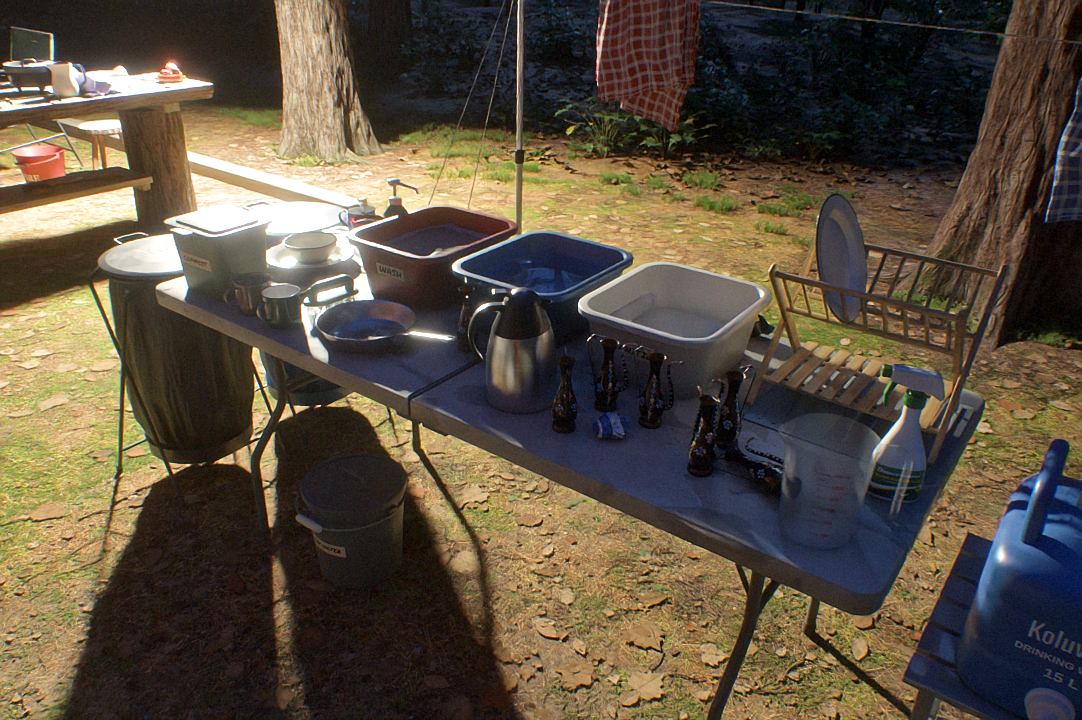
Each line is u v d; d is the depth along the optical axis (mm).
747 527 1318
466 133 7092
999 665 1141
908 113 7347
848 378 1630
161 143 4554
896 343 3672
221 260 1995
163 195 4669
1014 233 3773
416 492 2604
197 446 2548
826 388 1591
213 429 2547
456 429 1596
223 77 9346
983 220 3900
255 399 3090
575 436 1543
